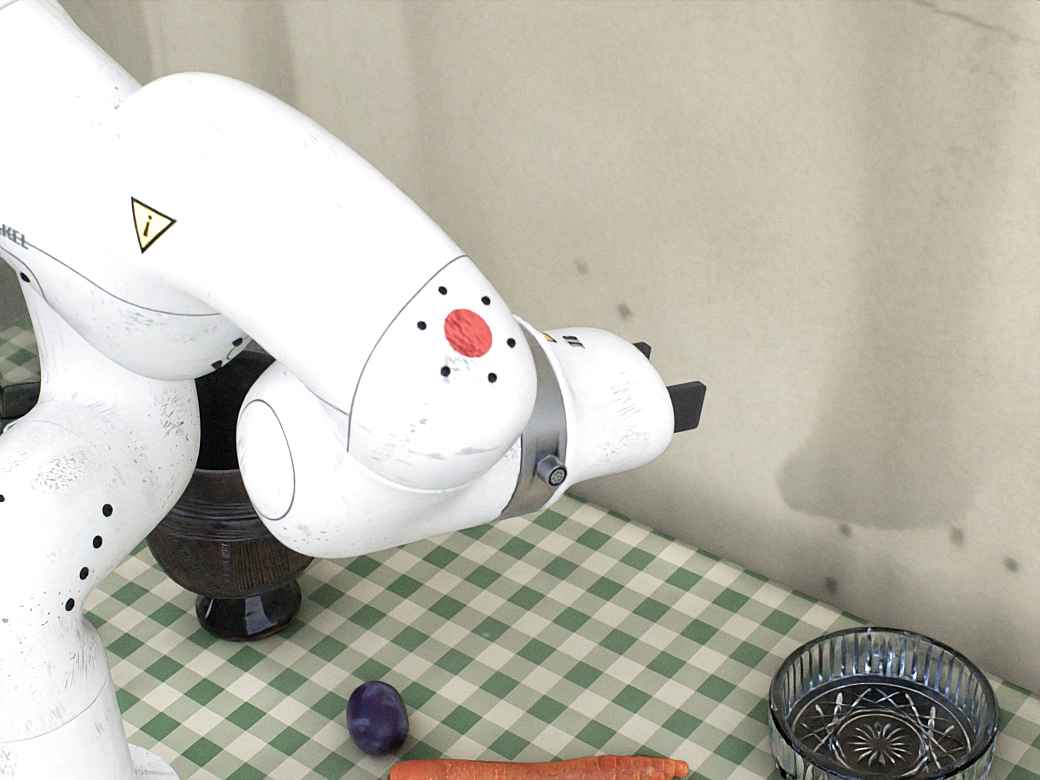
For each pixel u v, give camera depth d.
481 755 1.067
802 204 1.075
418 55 1.219
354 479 0.620
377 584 1.198
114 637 1.169
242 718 1.102
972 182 0.995
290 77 1.312
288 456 0.630
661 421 0.702
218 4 1.324
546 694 1.105
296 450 0.627
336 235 0.597
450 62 1.203
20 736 0.825
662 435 0.704
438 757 1.067
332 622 1.169
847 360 1.111
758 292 1.130
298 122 0.614
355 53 1.257
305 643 1.154
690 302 1.170
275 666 1.138
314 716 1.100
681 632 1.144
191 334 0.632
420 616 1.170
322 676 1.129
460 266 0.618
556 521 1.242
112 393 0.853
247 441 0.649
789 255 1.100
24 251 0.636
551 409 0.669
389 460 0.606
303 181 0.600
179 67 1.388
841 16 0.997
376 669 1.131
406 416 0.595
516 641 1.145
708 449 1.224
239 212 0.588
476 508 0.666
